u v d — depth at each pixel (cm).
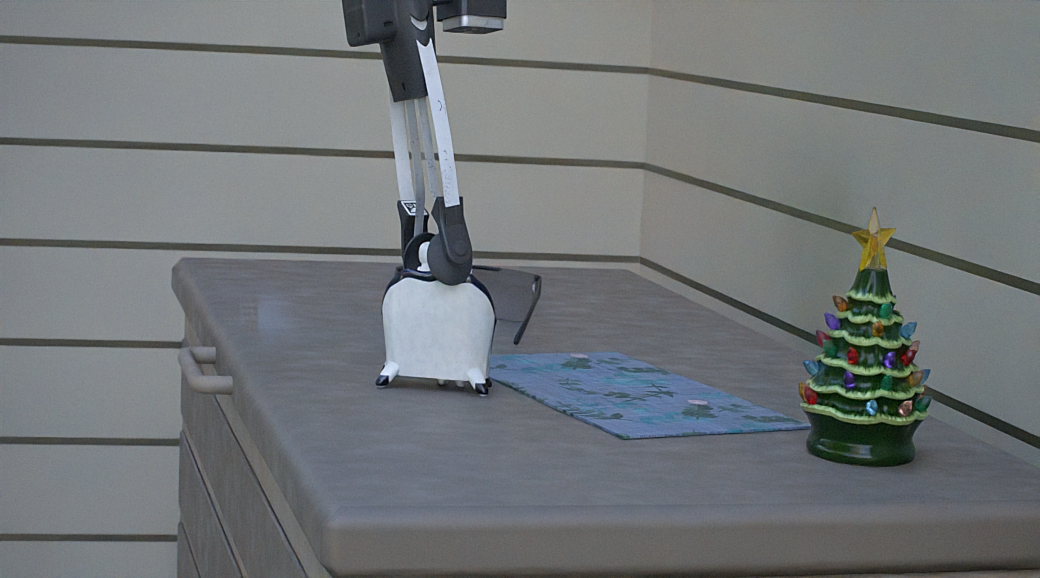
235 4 259.2
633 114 275.6
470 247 160.8
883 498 137.3
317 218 265.7
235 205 262.5
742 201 240.4
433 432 149.2
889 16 201.1
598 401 163.5
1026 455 172.7
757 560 132.9
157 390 262.8
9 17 251.6
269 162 263.0
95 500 262.3
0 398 257.3
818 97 218.5
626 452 146.7
